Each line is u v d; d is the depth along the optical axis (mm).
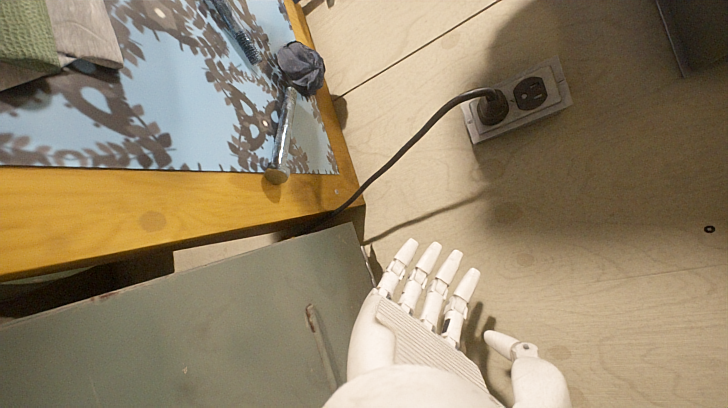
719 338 301
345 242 355
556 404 127
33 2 141
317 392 245
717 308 299
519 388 138
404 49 404
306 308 262
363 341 134
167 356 160
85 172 157
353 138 455
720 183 287
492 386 405
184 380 163
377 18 416
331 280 307
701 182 293
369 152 445
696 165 293
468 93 234
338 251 335
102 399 134
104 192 162
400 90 413
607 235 330
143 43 207
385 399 77
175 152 203
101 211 158
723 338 299
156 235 178
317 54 367
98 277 819
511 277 377
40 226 137
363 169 453
